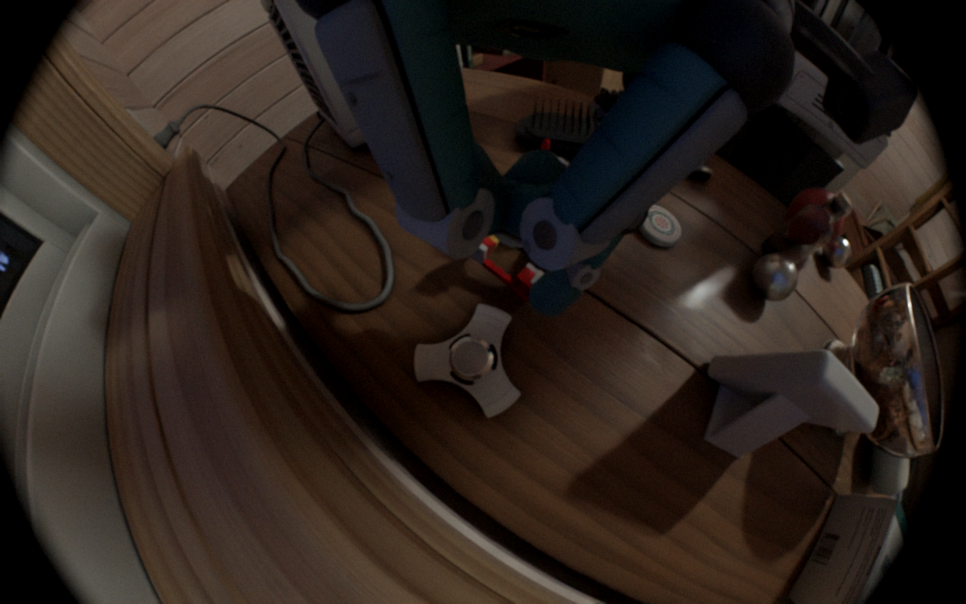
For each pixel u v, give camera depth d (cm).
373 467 10.3
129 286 7.0
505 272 17.5
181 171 12.4
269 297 22.0
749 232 16.5
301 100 57.6
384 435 17.5
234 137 48.1
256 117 49.8
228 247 17.6
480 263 16.6
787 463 8.4
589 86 97.8
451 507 13.7
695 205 18.3
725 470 10.0
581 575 12.1
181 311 5.1
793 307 12.9
